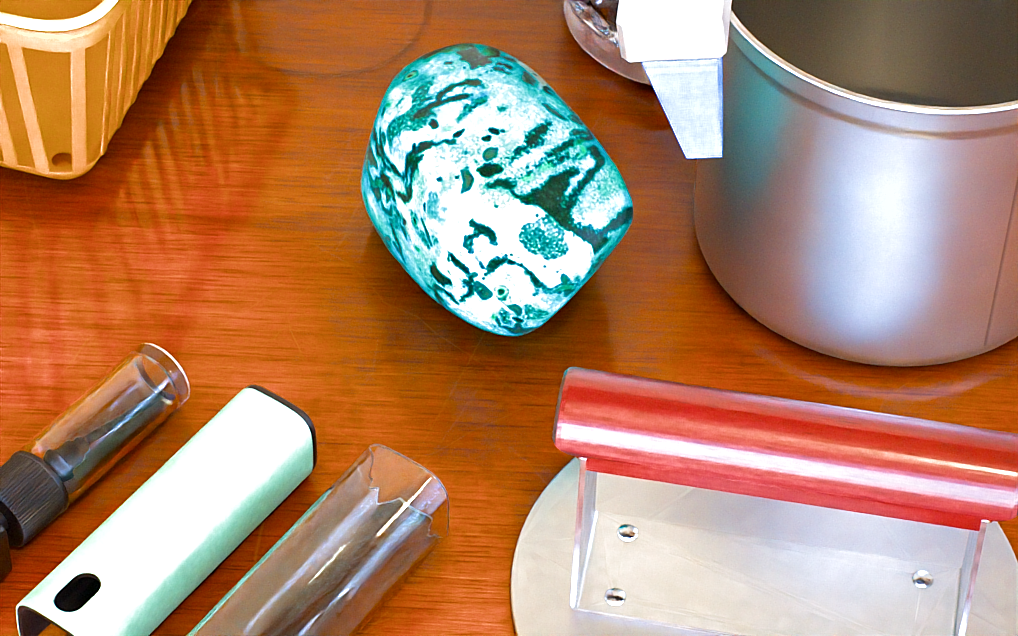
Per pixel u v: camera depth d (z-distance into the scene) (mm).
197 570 782
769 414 744
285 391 844
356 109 928
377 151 849
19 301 866
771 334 864
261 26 954
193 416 837
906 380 853
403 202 841
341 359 853
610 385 750
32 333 857
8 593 791
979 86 913
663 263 884
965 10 897
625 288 876
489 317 837
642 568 797
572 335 862
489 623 788
